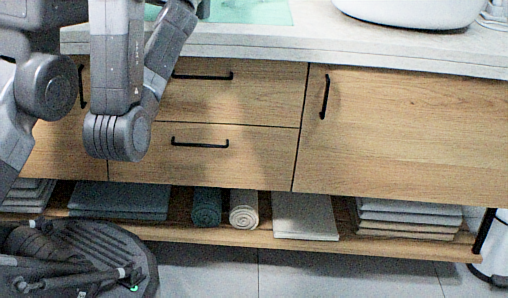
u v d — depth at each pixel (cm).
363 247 166.2
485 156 135.4
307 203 180.8
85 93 144.0
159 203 177.6
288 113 138.5
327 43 123.0
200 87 138.0
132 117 92.0
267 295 175.0
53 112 107.0
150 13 138.3
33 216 185.3
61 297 129.1
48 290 124.4
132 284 143.6
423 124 133.5
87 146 96.2
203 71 135.2
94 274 131.2
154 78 101.1
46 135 154.0
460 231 170.0
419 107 130.8
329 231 168.8
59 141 154.7
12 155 105.6
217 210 172.7
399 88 128.8
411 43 120.1
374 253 165.4
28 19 92.7
